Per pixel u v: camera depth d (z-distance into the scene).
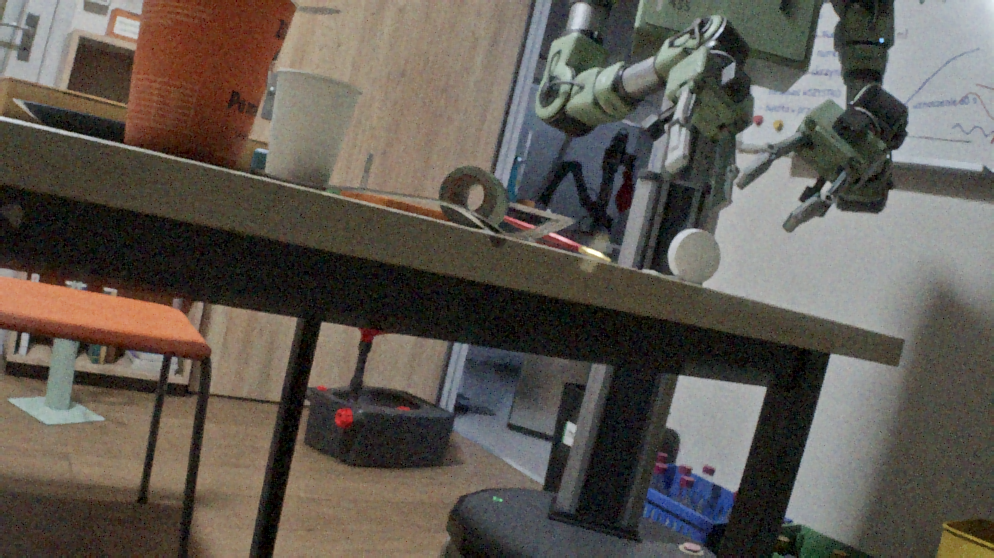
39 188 0.309
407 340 3.145
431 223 0.409
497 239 0.431
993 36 1.665
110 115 0.881
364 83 2.884
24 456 1.813
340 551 1.814
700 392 2.229
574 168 4.989
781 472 0.682
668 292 0.506
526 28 3.228
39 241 0.357
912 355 1.750
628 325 0.562
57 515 1.576
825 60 2.039
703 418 2.205
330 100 0.679
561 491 1.585
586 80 1.254
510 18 3.132
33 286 1.514
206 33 0.456
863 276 1.884
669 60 1.097
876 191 1.207
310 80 0.672
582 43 1.321
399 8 2.898
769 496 0.680
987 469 1.562
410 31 2.936
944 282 1.712
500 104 3.175
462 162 3.135
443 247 0.415
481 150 3.167
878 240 1.864
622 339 0.561
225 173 0.350
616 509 1.550
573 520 1.559
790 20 1.293
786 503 0.696
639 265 1.534
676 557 1.493
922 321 1.743
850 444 1.839
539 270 0.449
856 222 1.920
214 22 0.456
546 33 6.677
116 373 2.530
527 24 3.228
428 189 3.082
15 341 2.342
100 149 0.320
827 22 2.046
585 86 1.251
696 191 1.513
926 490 1.665
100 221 0.371
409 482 2.431
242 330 2.812
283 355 2.903
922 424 1.702
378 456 2.483
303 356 1.499
